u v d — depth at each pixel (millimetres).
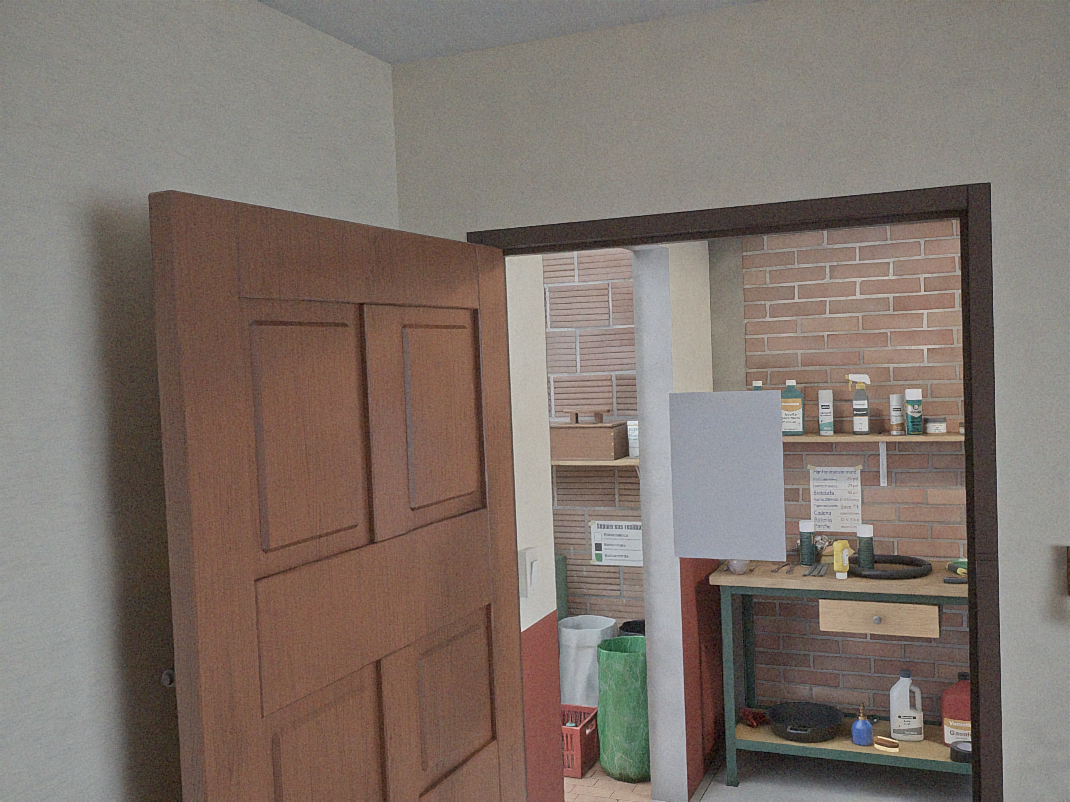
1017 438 1678
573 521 4951
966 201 1684
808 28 1770
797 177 1791
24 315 1263
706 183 1854
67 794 1309
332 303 1514
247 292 1327
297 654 1406
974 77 1674
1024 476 1677
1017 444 1678
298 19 1795
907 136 1718
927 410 4298
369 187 2002
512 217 2004
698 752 4270
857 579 4021
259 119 1695
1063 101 1626
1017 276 1665
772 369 4542
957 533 4280
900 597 3943
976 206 1678
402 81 2081
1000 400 1685
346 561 1513
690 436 2040
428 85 2058
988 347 1683
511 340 2606
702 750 4334
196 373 1241
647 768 4299
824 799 4084
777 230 1847
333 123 1893
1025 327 1665
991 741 1716
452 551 1799
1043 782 1692
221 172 1606
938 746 4106
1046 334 1654
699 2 1790
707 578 4474
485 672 1929
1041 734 1689
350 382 1538
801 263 4464
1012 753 1708
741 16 1812
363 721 1553
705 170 1853
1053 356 1652
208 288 1262
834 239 4404
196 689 1238
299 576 1413
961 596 3822
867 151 1744
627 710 4277
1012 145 1658
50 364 1298
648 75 1883
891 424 4233
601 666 4320
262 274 1354
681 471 2051
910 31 1707
